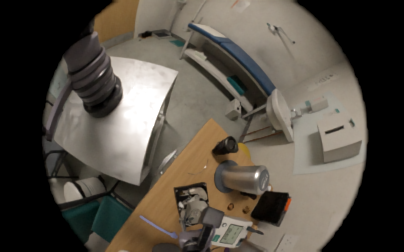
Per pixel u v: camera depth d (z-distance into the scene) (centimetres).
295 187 37.3
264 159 79.3
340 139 15.6
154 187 23.3
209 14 79.0
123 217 28.5
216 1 49.4
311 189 26.5
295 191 35.5
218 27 98.7
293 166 48.6
